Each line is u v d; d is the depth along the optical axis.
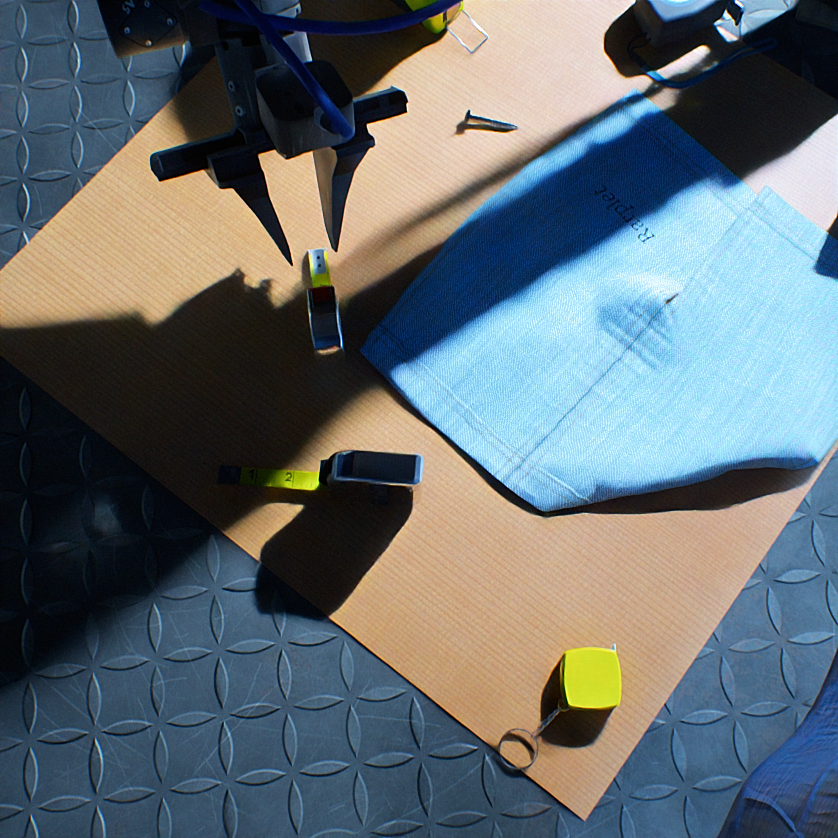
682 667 0.685
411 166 0.796
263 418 0.733
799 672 0.686
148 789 0.658
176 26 0.604
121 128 0.804
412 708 0.675
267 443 0.727
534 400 0.736
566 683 0.663
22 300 0.757
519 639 0.689
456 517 0.713
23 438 0.727
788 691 0.683
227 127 0.804
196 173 0.791
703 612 0.696
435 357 0.742
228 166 0.647
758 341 0.749
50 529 0.708
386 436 0.730
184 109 0.808
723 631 0.694
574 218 0.779
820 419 0.725
